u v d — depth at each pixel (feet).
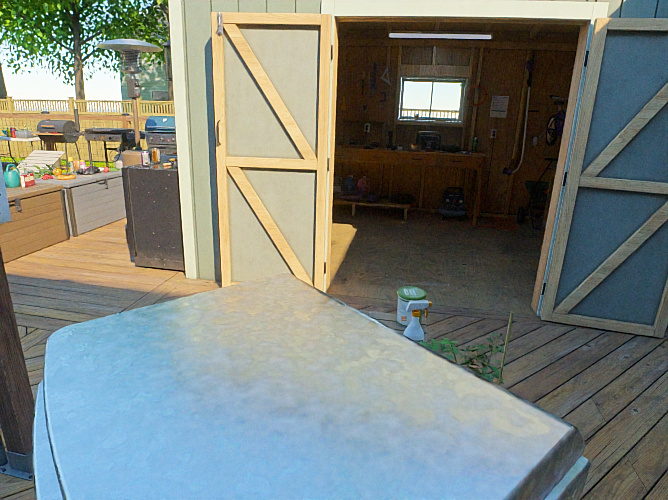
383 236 16.075
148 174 11.189
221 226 10.258
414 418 1.916
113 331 2.557
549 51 17.579
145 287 10.903
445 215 18.687
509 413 1.961
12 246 12.254
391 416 1.925
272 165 9.745
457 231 17.113
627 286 9.117
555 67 17.708
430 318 9.794
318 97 9.361
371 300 10.625
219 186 9.969
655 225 8.542
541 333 9.254
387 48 18.469
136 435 1.755
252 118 9.584
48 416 1.837
